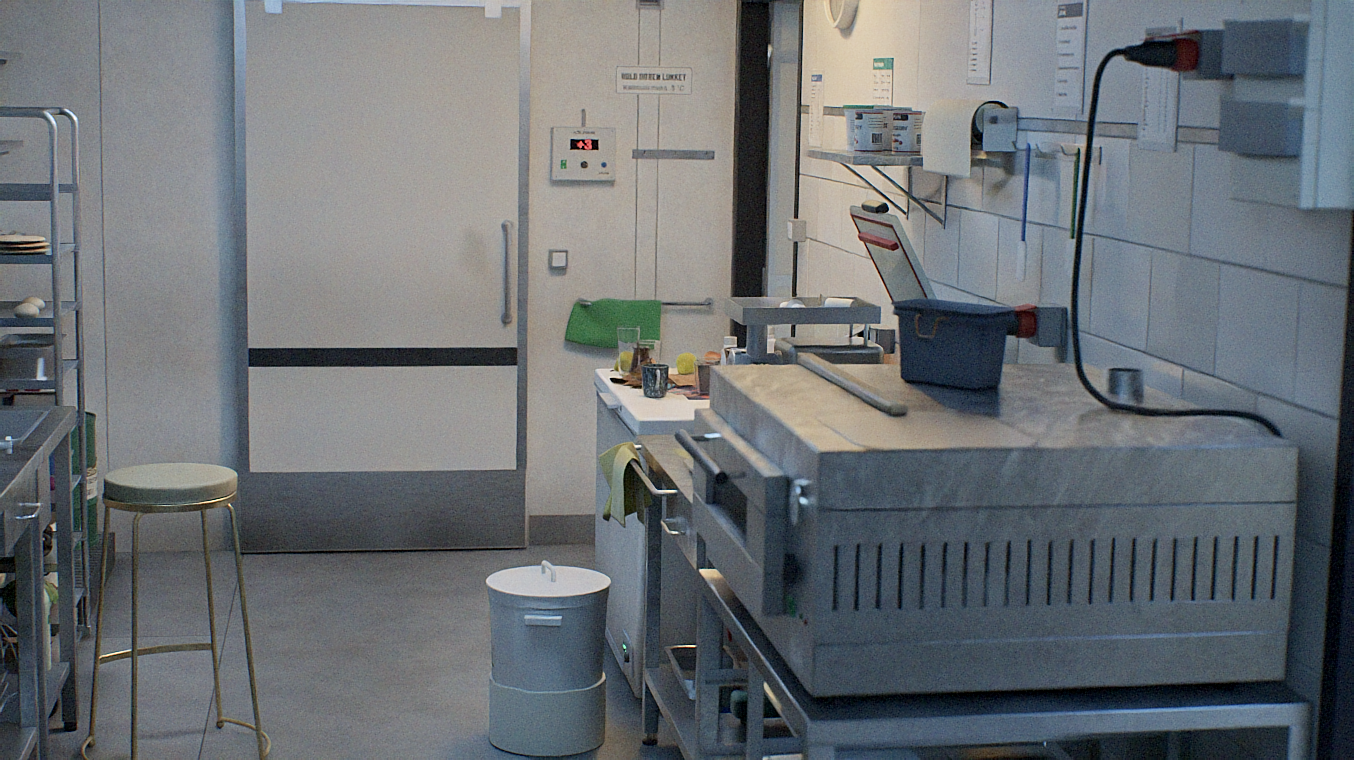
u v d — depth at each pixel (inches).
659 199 304.34
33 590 189.37
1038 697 121.67
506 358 300.13
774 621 127.25
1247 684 125.04
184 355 296.00
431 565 294.32
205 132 291.98
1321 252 121.24
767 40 300.43
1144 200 148.34
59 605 213.84
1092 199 158.76
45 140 288.43
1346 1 114.35
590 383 306.60
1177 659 120.45
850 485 115.52
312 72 289.83
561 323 304.56
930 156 188.98
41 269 290.89
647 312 303.94
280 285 293.38
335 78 290.48
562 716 210.77
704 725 152.81
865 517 115.94
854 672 117.18
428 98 293.07
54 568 216.85
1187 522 119.30
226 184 293.52
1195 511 119.28
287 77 289.35
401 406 298.80
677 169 304.14
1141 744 149.29
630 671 227.48
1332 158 115.56
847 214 236.78
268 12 287.40
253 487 296.81
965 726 117.75
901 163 193.62
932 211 202.38
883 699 120.76
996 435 120.55
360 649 250.03
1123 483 118.27
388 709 226.33
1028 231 173.81
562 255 301.17
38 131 288.10
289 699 229.19
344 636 255.74
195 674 238.00
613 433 243.43
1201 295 138.51
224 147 292.72
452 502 302.03
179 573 286.42
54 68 287.23
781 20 298.49
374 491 299.86
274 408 295.76
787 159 301.67
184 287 294.62
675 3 300.54
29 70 286.70
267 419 295.82
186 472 205.31
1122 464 118.09
